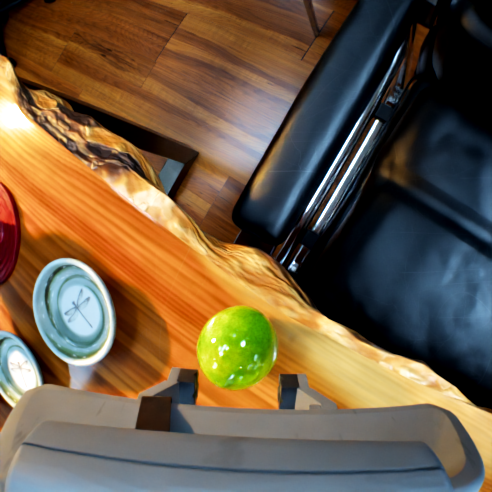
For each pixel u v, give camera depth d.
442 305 0.481
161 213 0.314
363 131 0.632
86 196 0.332
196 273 0.305
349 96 0.342
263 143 1.070
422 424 0.147
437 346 0.483
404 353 0.496
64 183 0.340
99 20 1.221
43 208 0.348
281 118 1.054
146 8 1.166
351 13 0.343
